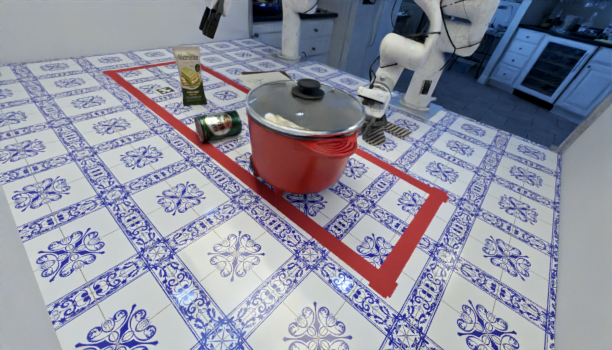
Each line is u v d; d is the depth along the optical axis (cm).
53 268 39.5
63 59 104.0
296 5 119.1
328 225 52.1
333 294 41.1
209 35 72.0
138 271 40.6
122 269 40.5
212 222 49.5
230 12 148.6
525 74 373.5
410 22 541.7
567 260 48.6
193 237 46.4
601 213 47.8
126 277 39.6
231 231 48.3
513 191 68.0
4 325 23.8
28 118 69.5
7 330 23.8
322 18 230.1
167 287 39.1
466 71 467.9
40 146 61.1
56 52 102.8
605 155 59.7
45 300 36.0
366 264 46.0
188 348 33.5
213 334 35.0
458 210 59.9
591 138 73.0
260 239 47.7
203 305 37.7
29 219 45.6
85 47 108.6
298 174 48.7
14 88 81.3
